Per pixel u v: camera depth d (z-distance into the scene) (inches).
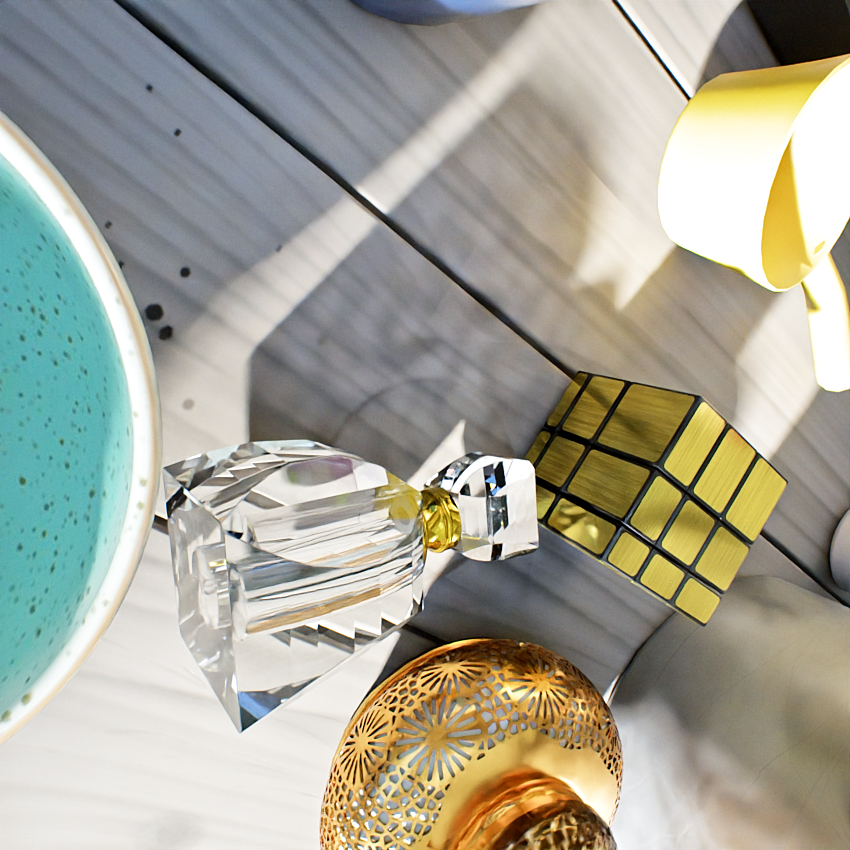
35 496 5.14
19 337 5.08
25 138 3.31
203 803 7.86
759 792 8.11
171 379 6.67
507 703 7.55
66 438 5.06
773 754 8.25
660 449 7.00
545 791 7.44
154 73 6.01
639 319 9.38
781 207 9.10
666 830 9.02
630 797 9.75
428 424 8.15
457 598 8.95
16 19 5.52
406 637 8.70
